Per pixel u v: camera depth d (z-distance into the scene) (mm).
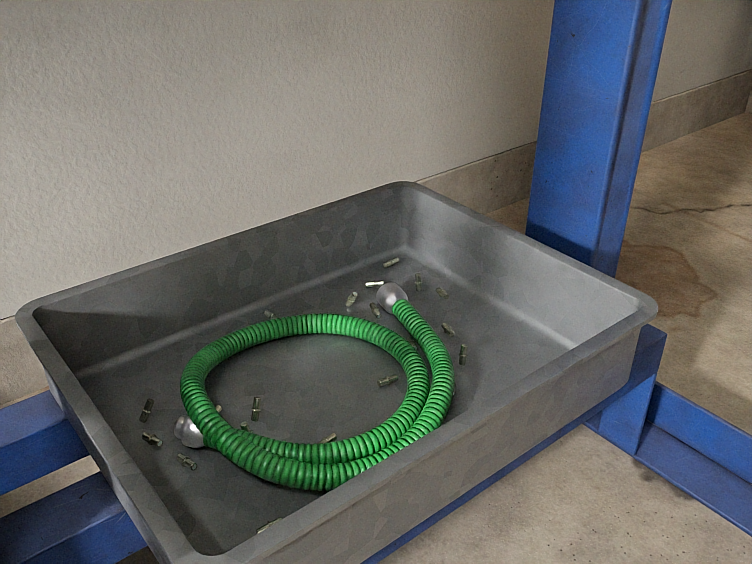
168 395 516
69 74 637
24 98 622
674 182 1189
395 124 904
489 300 621
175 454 467
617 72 548
